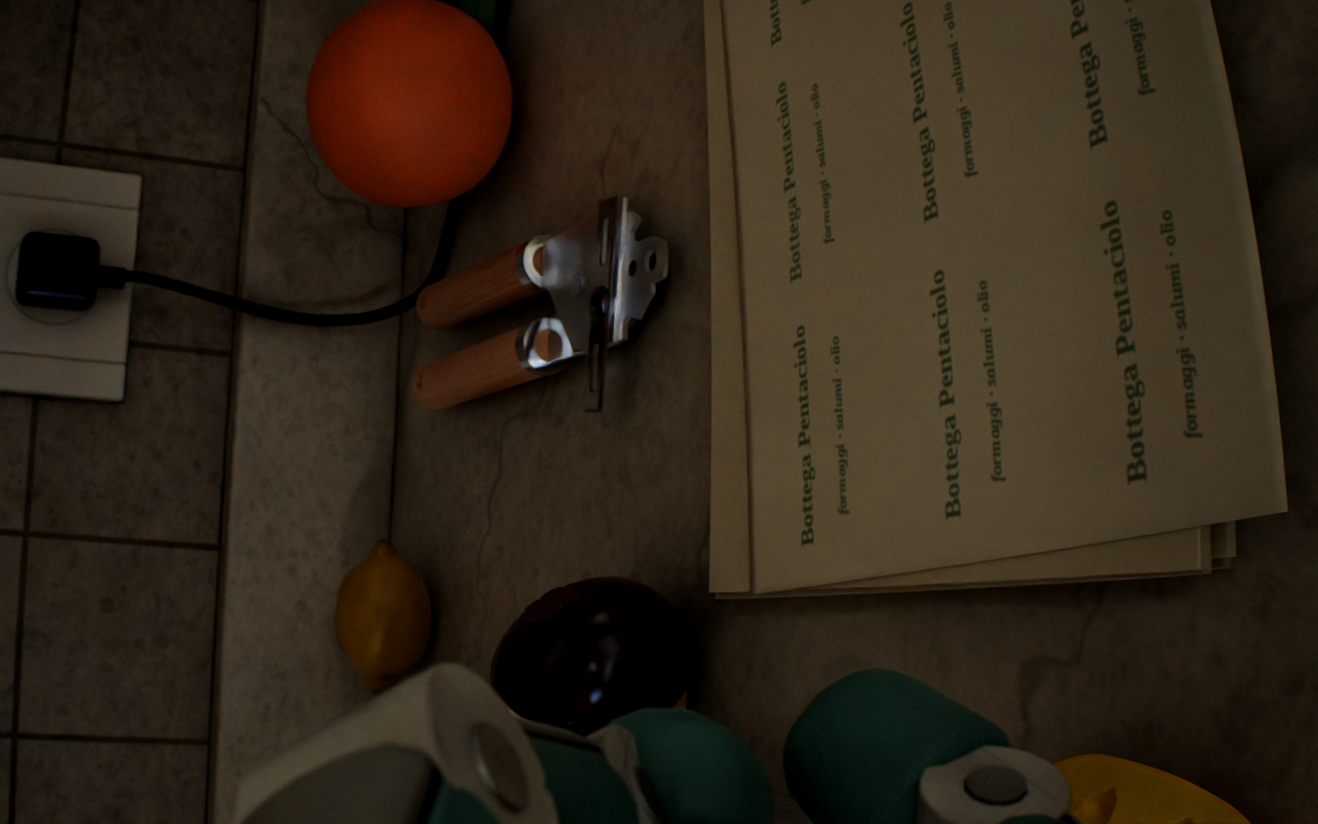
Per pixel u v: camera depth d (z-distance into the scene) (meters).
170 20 0.738
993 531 0.317
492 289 0.597
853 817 0.138
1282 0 0.255
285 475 0.724
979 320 0.327
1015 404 0.313
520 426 0.608
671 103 0.508
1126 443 0.279
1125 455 0.279
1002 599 0.332
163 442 0.717
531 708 0.439
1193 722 0.269
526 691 0.440
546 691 0.435
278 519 0.721
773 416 0.408
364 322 0.725
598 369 0.511
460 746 0.095
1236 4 0.268
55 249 0.672
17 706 0.677
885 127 0.366
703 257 0.480
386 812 0.084
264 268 0.730
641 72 0.531
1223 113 0.256
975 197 0.331
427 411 0.710
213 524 0.722
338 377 0.739
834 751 0.142
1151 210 0.275
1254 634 0.256
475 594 0.636
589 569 0.539
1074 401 0.295
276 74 0.742
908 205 0.356
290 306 0.733
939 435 0.339
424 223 0.737
